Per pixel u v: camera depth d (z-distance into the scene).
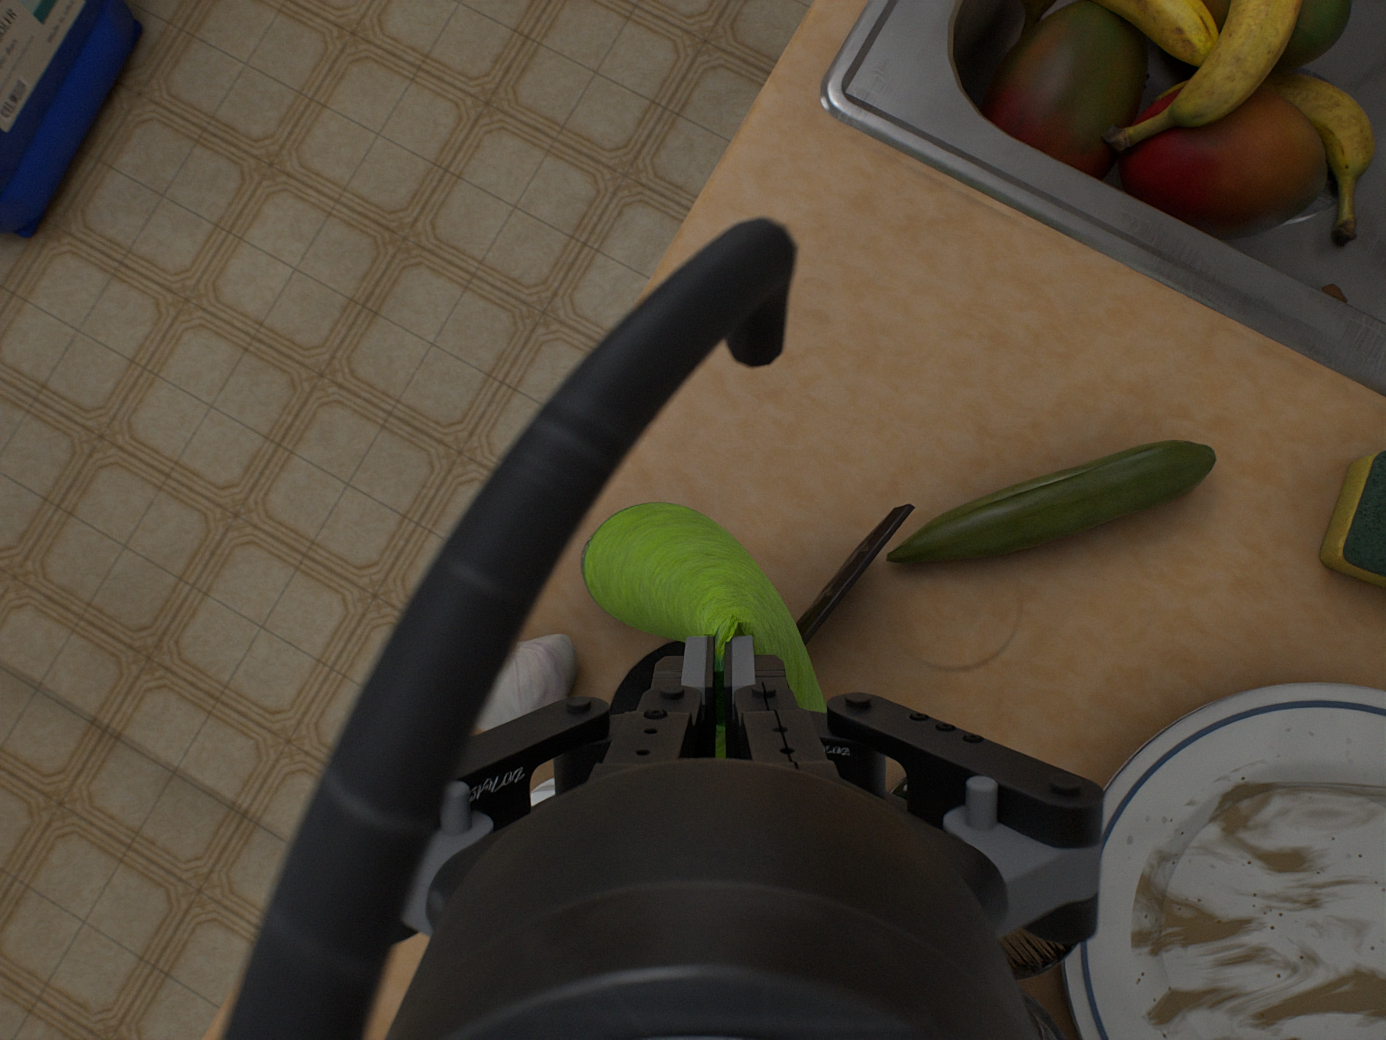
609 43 1.623
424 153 1.620
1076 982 0.554
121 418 1.599
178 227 1.627
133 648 1.561
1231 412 0.611
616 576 0.463
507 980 0.098
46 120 1.532
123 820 1.535
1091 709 0.598
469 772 0.190
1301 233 0.801
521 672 0.563
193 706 1.548
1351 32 0.815
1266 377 0.612
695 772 0.129
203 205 1.628
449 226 1.605
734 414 0.625
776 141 0.641
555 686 0.565
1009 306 0.624
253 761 1.535
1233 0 0.674
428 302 1.594
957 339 0.623
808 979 0.092
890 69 0.640
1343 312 0.612
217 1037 0.602
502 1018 0.093
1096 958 0.557
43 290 1.627
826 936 0.099
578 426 0.063
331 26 1.649
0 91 1.432
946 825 0.182
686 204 1.591
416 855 0.051
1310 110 0.778
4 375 1.615
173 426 1.594
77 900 1.526
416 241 1.605
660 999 0.092
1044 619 0.604
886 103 0.638
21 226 1.592
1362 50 0.813
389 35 1.643
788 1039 0.093
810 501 0.618
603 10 1.630
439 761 0.052
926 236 0.631
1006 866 0.169
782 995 0.092
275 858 1.519
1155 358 0.616
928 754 0.193
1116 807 0.563
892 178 0.636
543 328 1.581
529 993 0.094
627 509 0.529
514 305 1.587
